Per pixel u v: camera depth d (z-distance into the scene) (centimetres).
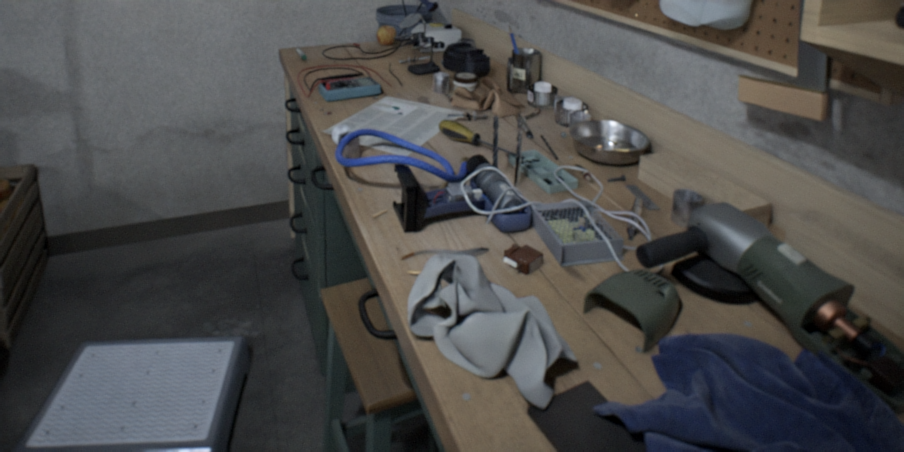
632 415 53.0
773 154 92.9
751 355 60.9
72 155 224.7
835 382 57.9
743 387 56.1
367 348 110.7
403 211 93.3
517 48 152.9
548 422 56.1
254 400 165.2
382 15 216.1
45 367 176.7
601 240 81.8
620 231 89.2
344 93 144.8
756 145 95.8
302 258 187.9
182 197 241.2
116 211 234.3
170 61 228.2
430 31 187.1
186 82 231.8
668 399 58.2
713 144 101.3
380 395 100.4
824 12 61.1
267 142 247.1
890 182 76.7
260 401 164.8
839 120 82.6
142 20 221.9
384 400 99.7
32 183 216.8
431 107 140.6
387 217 93.0
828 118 84.1
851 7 62.1
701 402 54.0
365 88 146.8
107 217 233.7
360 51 190.4
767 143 93.8
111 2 217.4
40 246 218.3
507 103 135.6
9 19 208.5
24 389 168.8
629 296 68.1
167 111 231.9
